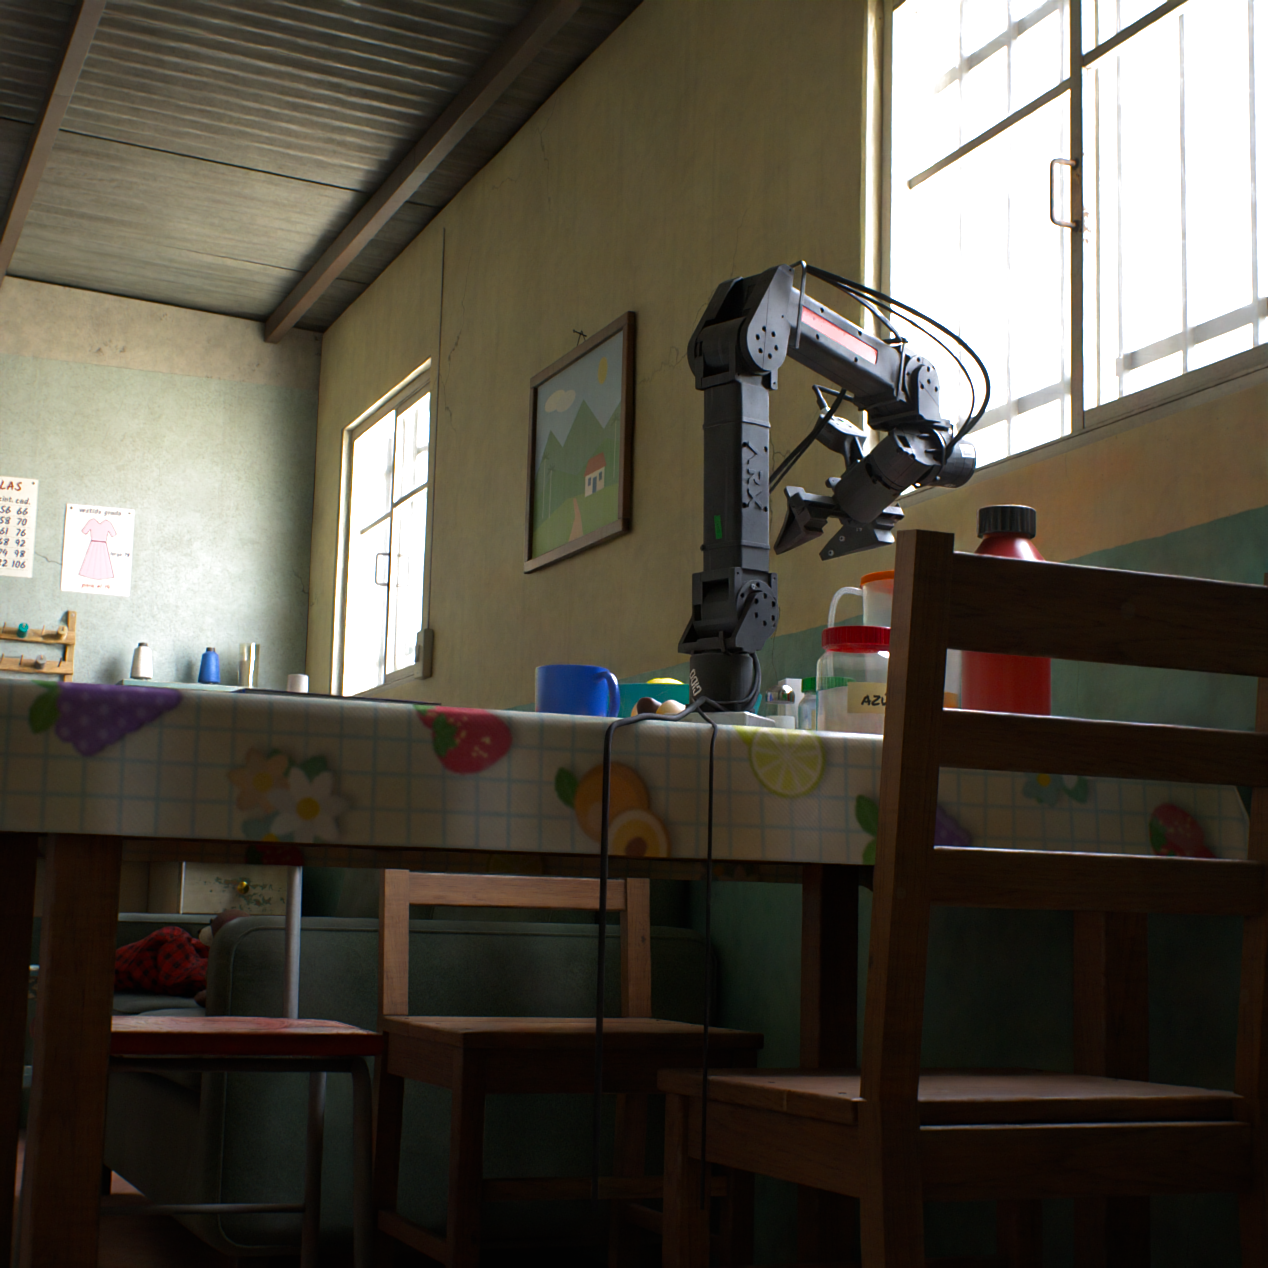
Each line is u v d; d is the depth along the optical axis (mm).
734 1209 2643
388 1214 2806
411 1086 3100
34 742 1707
